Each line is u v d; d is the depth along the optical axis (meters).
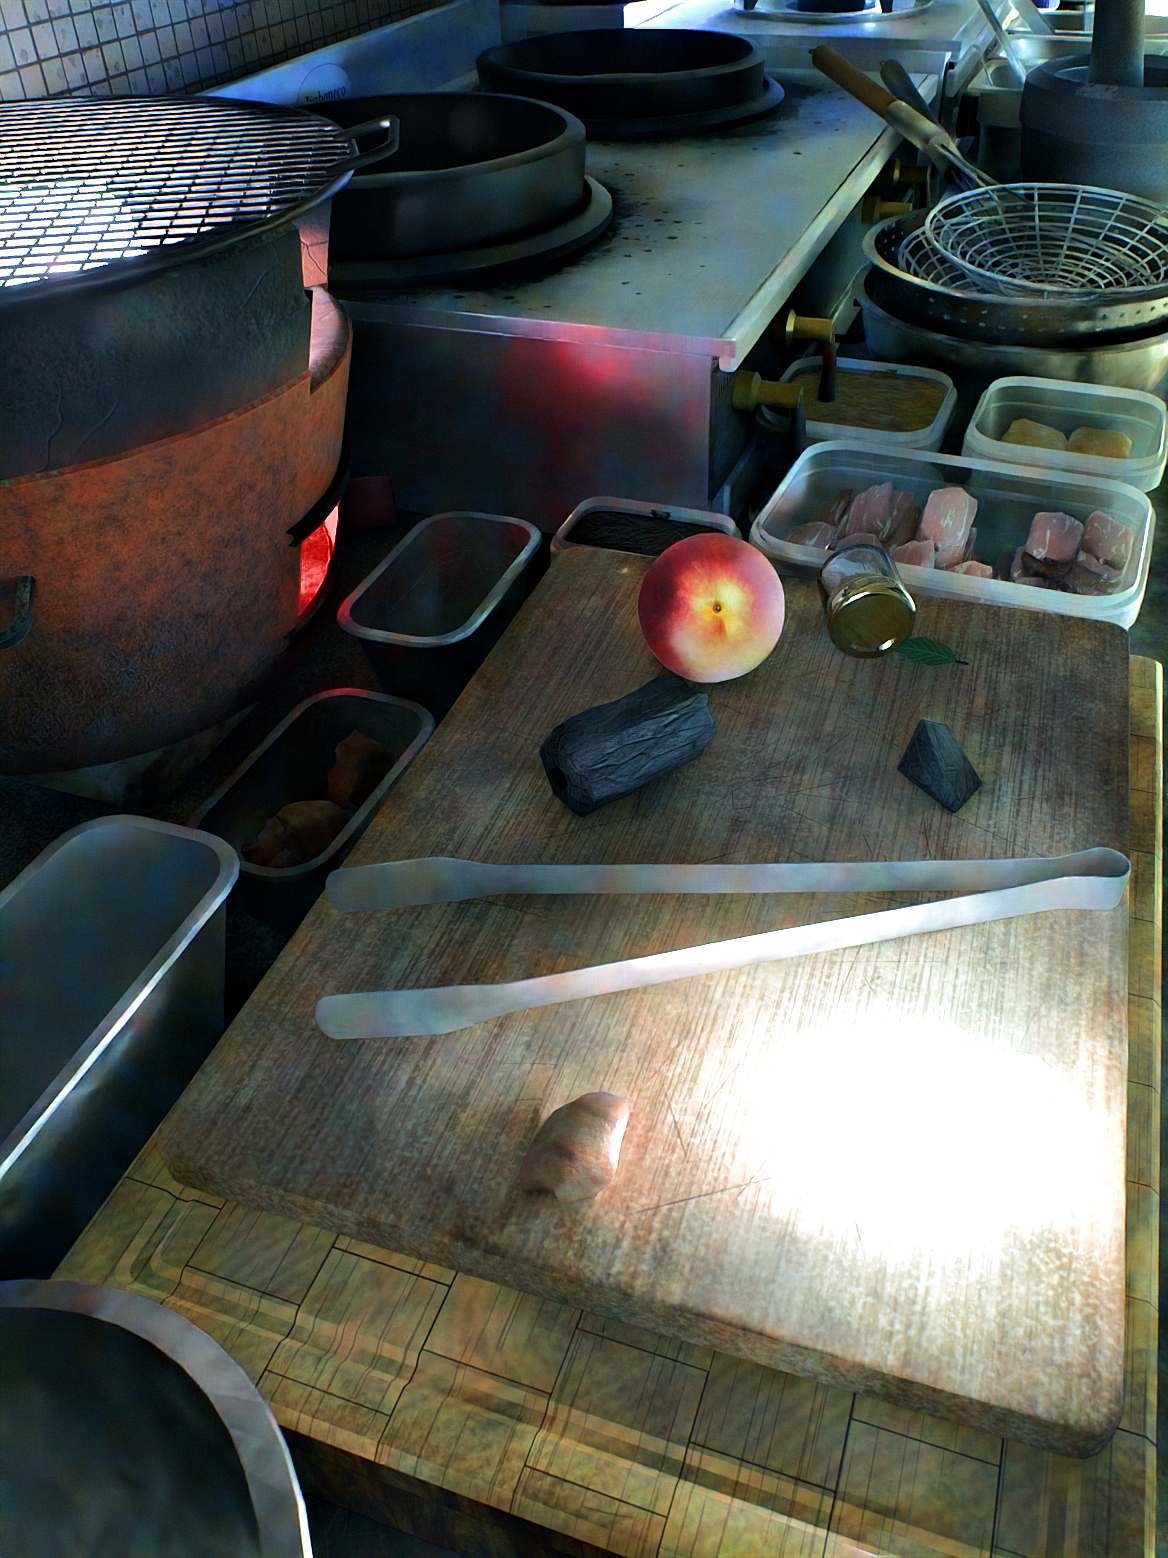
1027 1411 0.357
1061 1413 0.356
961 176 1.132
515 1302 0.409
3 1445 0.345
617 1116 0.419
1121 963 0.487
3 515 0.548
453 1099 0.448
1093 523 0.767
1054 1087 0.443
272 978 0.495
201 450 0.582
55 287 0.490
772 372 0.939
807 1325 0.379
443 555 0.791
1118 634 0.665
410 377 0.869
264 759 0.652
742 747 0.600
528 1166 0.409
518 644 0.675
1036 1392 0.361
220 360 0.560
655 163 1.110
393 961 0.500
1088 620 0.677
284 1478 0.259
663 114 1.190
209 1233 0.431
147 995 0.474
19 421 0.518
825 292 1.073
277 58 1.177
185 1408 0.310
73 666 0.630
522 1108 0.444
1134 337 0.942
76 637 0.616
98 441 0.543
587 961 0.497
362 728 0.697
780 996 0.480
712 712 0.622
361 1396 0.386
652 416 0.821
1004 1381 0.364
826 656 0.657
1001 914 0.503
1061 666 0.644
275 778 0.661
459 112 1.058
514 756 0.600
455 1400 0.387
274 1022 0.477
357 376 0.883
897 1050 0.409
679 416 0.815
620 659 0.661
